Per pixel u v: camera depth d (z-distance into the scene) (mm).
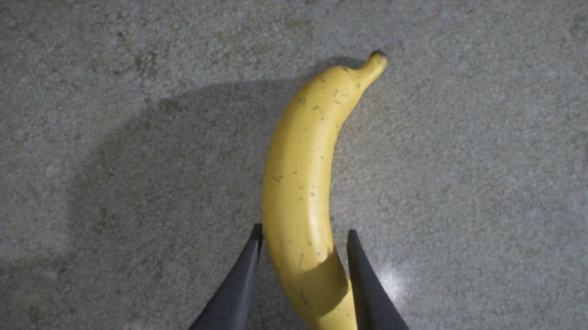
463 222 193
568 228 188
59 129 226
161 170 214
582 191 192
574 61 209
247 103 220
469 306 183
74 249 207
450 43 219
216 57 229
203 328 117
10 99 234
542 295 182
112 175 216
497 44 216
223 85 224
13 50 243
